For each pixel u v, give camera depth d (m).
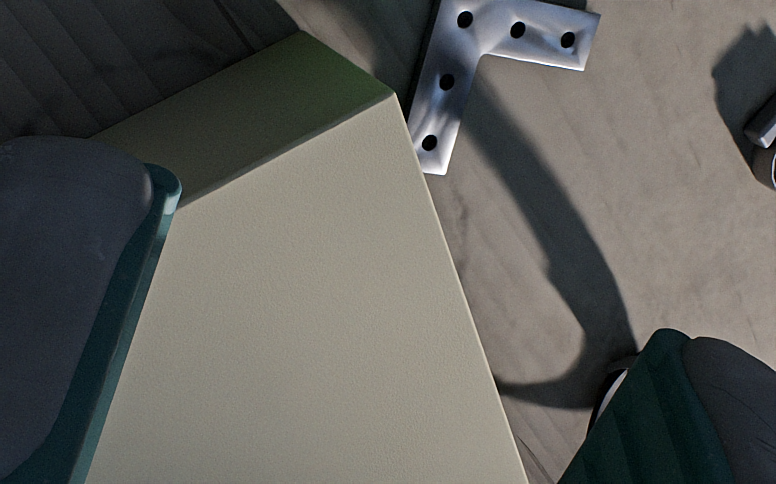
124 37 0.318
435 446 0.350
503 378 0.435
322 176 0.294
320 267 0.305
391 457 0.344
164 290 0.287
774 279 0.480
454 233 0.397
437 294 0.326
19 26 0.305
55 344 0.066
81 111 0.321
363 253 0.309
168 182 0.084
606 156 0.413
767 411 0.087
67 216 0.075
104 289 0.072
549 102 0.392
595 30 0.381
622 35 0.394
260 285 0.299
